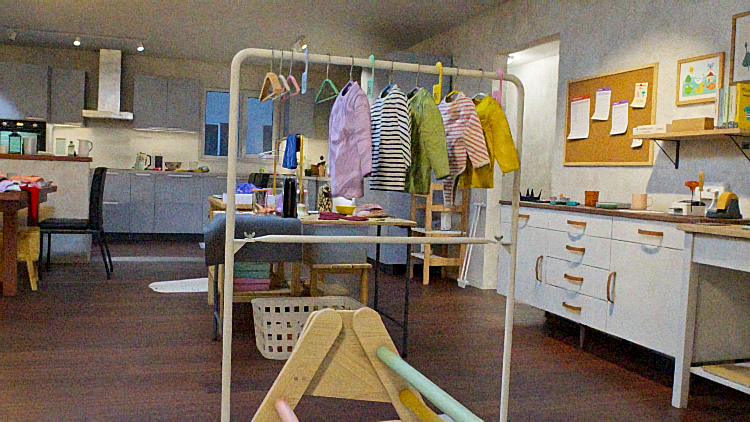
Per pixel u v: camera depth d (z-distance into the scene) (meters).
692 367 2.854
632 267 3.336
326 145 9.794
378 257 3.953
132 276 5.731
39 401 2.607
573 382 3.180
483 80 5.914
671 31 3.736
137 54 8.832
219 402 2.707
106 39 7.846
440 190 6.570
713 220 2.933
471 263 6.061
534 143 8.168
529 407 2.802
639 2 3.994
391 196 6.412
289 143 4.199
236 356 3.398
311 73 9.661
